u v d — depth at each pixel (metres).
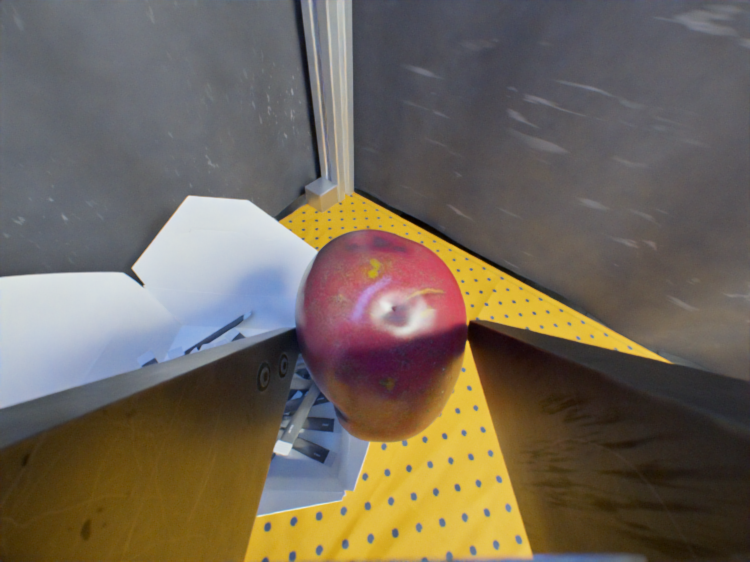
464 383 0.305
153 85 0.248
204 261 0.248
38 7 0.186
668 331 0.323
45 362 0.199
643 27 0.205
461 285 0.388
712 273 0.265
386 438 0.102
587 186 0.289
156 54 0.237
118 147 0.252
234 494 0.066
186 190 0.321
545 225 0.340
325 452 0.248
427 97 0.332
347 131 0.400
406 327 0.089
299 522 0.226
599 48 0.223
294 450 0.255
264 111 0.344
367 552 0.219
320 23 0.297
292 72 0.349
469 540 0.228
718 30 0.189
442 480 0.251
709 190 0.238
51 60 0.199
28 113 0.196
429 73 0.314
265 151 0.371
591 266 0.341
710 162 0.229
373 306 0.088
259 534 0.220
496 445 0.271
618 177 0.270
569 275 0.366
